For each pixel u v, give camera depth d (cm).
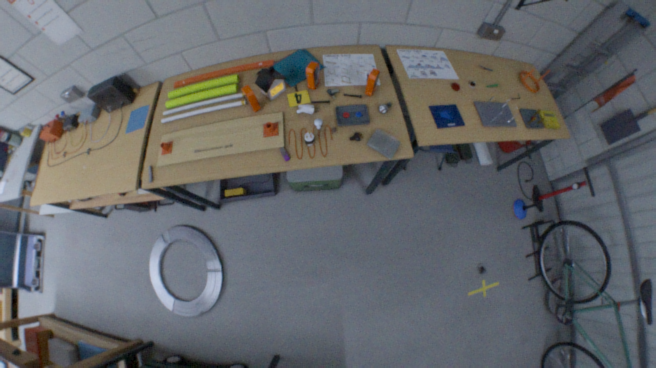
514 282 134.8
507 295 132.2
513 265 139.0
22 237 131.7
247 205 156.5
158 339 124.5
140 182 88.4
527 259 139.5
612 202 92.4
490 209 153.1
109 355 86.7
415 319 132.1
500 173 161.7
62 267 135.6
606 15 50.3
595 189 108.5
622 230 82.9
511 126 88.7
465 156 160.2
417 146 96.3
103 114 95.7
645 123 61.2
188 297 136.5
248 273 142.9
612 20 48.4
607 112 88.1
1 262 102.2
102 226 150.2
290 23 86.1
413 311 133.9
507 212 151.9
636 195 72.9
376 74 80.3
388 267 143.5
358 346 127.8
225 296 137.8
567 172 135.6
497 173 161.7
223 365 121.8
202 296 134.3
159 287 134.7
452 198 156.3
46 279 129.6
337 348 127.6
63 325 104.0
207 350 124.8
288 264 144.9
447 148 130.4
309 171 136.0
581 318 107.6
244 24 82.0
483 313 129.7
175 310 130.2
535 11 67.5
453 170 162.7
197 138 86.6
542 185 157.9
